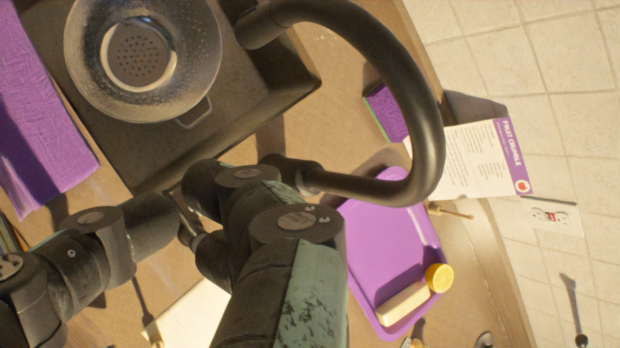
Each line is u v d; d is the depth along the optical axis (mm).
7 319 95
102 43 722
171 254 615
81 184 551
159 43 774
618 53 435
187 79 766
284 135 684
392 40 289
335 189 490
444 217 863
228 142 715
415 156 325
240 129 756
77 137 537
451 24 626
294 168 566
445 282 819
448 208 866
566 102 540
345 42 722
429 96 294
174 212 168
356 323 781
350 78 732
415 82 289
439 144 310
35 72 504
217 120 856
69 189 544
